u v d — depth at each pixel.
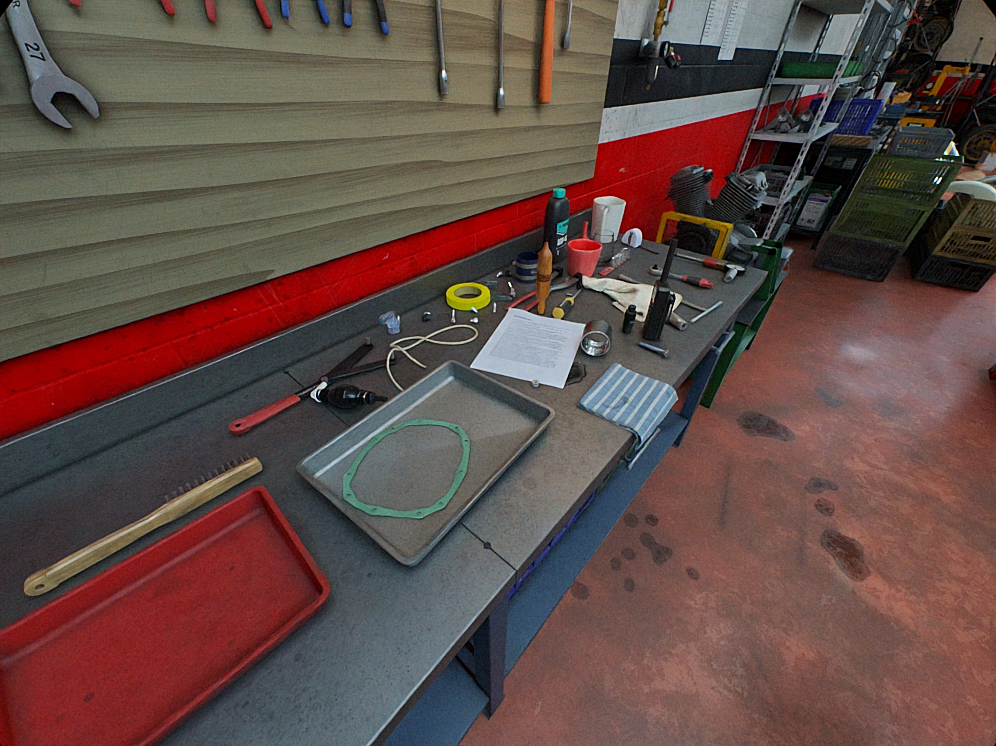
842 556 1.452
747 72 2.324
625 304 1.110
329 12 0.683
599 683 1.146
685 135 2.043
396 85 0.817
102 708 0.427
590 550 1.270
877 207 3.089
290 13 0.645
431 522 0.597
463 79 0.927
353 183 0.835
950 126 9.814
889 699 1.132
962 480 1.727
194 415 0.772
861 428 1.962
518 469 0.680
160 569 0.537
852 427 1.967
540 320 1.066
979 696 1.135
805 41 2.935
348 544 0.571
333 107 0.747
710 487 1.678
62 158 0.534
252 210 0.719
